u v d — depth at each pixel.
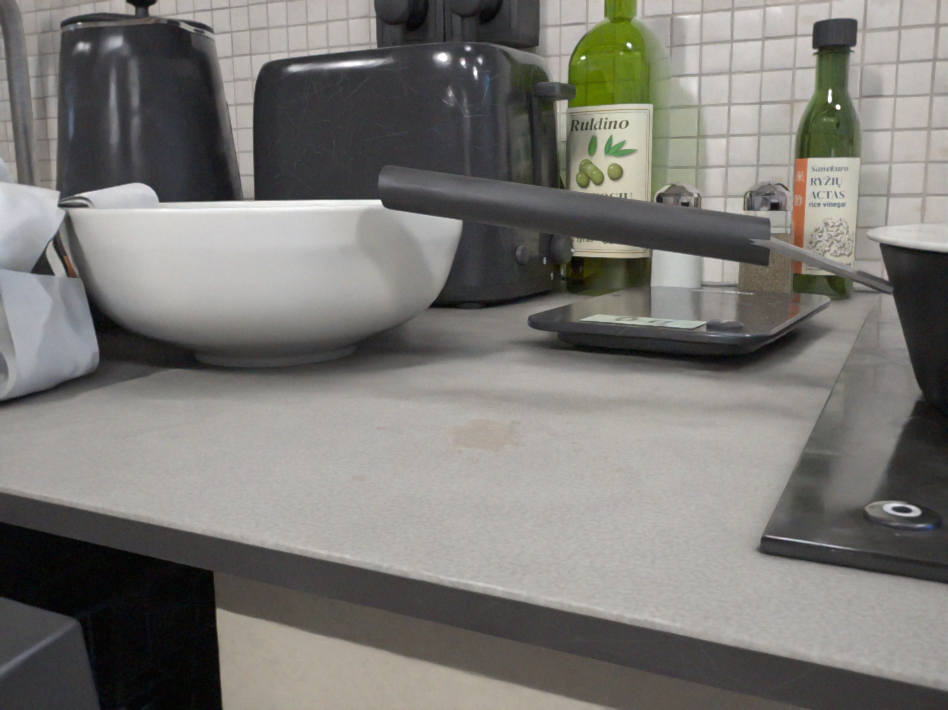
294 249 0.381
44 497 0.262
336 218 0.384
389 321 0.435
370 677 0.247
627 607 0.188
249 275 0.382
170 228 0.375
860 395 0.350
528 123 0.656
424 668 0.238
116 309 0.411
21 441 0.318
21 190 0.392
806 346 0.484
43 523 0.264
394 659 0.242
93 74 0.679
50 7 1.067
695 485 0.263
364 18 0.883
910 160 0.692
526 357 0.462
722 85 0.743
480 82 0.616
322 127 0.668
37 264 0.428
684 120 0.762
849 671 0.166
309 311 0.398
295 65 0.677
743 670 0.175
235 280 0.383
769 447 0.300
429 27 0.800
